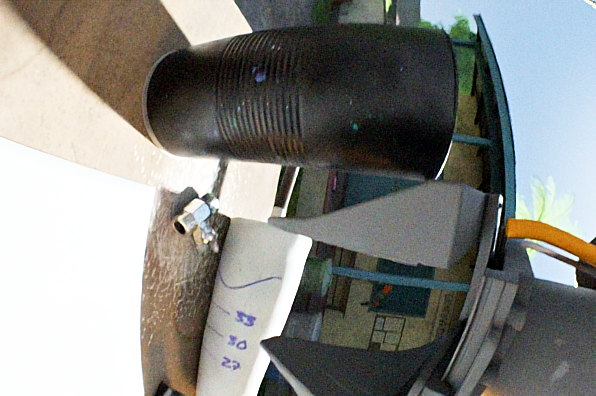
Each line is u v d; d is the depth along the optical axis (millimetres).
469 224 57
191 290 223
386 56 93
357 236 67
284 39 110
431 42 88
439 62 85
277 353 103
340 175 3971
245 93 116
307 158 136
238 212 304
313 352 107
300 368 94
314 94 106
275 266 226
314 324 2338
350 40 98
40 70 61
